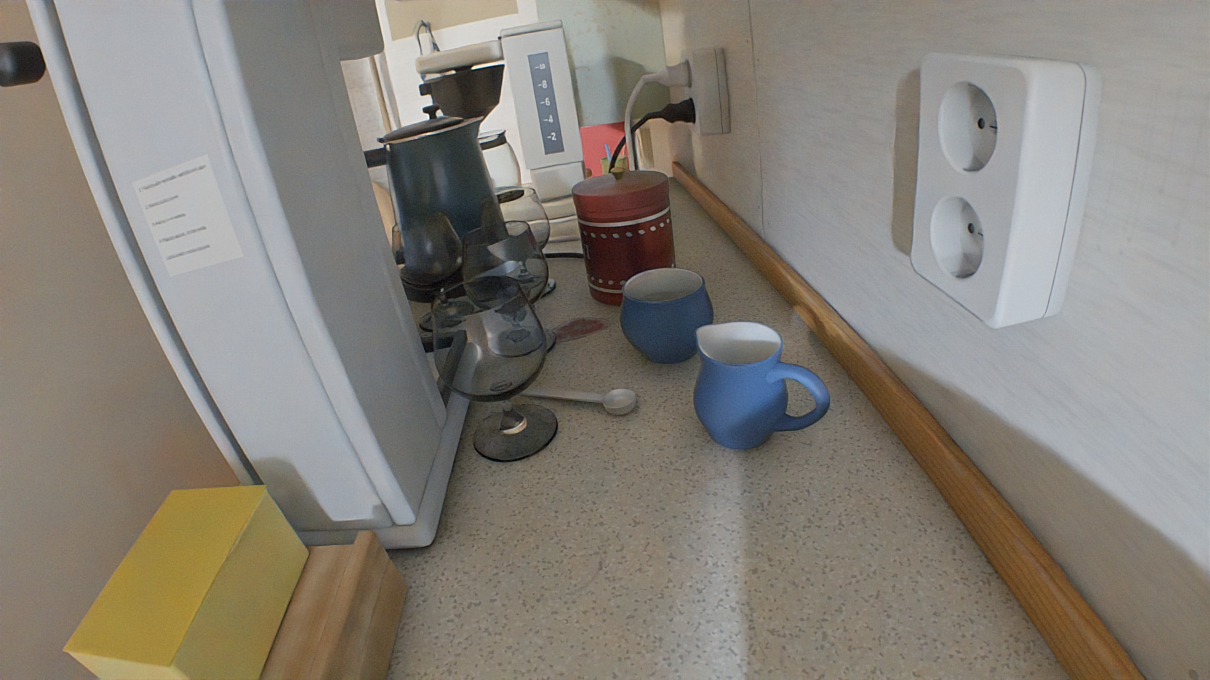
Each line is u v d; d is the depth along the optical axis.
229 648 0.189
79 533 0.279
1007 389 0.250
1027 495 0.237
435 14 1.625
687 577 0.287
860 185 0.380
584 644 0.258
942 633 0.223
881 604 0.247
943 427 0.318
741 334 0.382
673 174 1.077
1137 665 0.155
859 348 0.403
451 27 1.648
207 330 0.233
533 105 0.805
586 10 0.933
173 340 0.240
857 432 0.367
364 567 0.254
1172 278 0.140
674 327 0.448
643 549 0.310
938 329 0.311
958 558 0.259
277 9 0.206
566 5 0.925
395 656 0.258
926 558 0.265
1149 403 0.157
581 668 0.245
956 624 0.225
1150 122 0.136
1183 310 0.137
